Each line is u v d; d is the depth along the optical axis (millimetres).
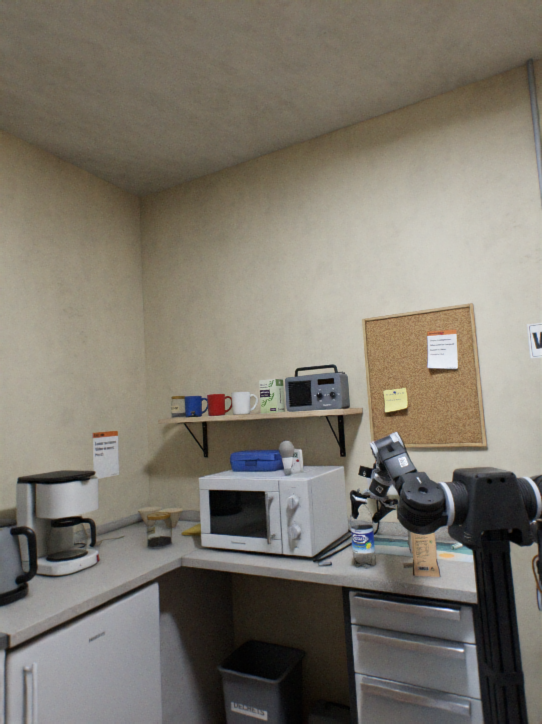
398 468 1215
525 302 1740
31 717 1258
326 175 2137
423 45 1656
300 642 2078
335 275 2091
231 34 1559
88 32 1521
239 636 2220
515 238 1766
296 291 2176
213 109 1933
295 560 1662
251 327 2278
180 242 2509
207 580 2100
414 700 1375
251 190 2319
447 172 1892
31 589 1531
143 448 2512
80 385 2205
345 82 1818
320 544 1704
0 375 1884
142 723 1576
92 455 2227
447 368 1841
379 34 1595
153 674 1636
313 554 1650
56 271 2151
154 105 1888
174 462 2451
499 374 1767
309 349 2130
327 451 2065
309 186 2173
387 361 1951
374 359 1977
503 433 1750
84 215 2318
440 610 1354
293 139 2178
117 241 2489
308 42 1611
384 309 1981
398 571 1497
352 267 2056
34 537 1462
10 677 1222
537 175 1744
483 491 1092
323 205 2136
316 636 2045
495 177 1809
